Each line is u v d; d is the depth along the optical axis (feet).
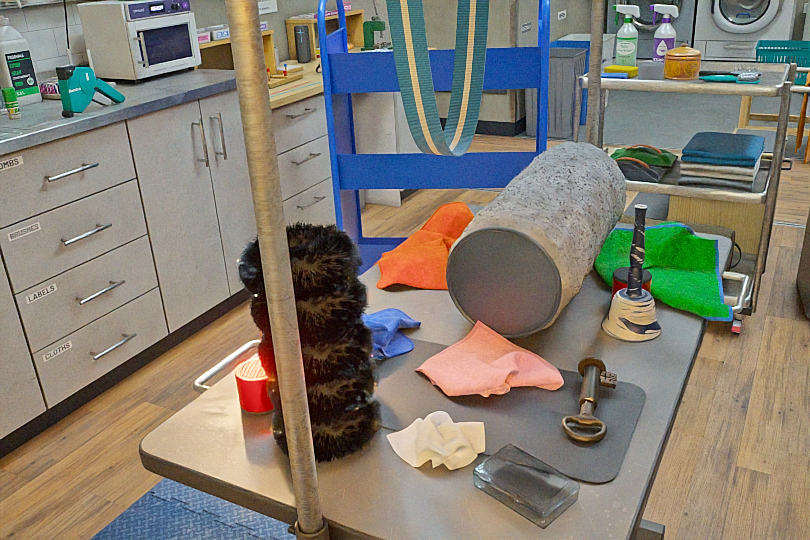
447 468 2.838
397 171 8.752
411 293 4.251
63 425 7.553
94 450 7.146
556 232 3.502
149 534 6.031
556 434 2.983
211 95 8.531
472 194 13.637
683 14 20.330
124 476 6.768
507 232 3.455
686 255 4.353
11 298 6.691
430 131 3.019
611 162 4.581
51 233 6.955
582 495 2.665
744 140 8.304
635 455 2.852
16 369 6.845
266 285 2.145
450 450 2.819
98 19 8.555
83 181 7.180
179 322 8.636
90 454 7.091
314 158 10.574
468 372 3.305
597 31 4.734
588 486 2.707
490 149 16.420
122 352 7.942
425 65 2.818
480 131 17.703
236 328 9.299
